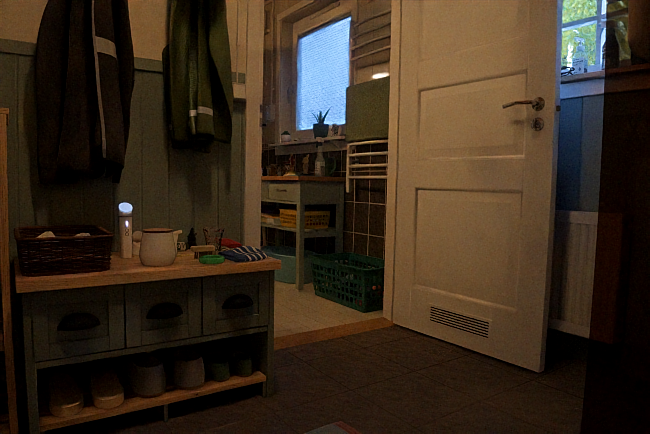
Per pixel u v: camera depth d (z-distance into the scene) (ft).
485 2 6.188
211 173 5.830
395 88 7.733
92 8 4.496
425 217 7.160
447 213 6.822
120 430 4.239
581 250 5.891
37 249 3.743
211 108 5.316
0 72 4.485
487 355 6.419
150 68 5.290
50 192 4.838
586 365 6.049
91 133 4.714
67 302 3.849
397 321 7.671
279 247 12.318
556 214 6.157
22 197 4.681
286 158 12.624
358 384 5.424
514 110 5.912
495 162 6.142
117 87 4.701
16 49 4.525
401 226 7.548
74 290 3.875
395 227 7.860
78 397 4.141
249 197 6.103
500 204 6.117
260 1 5.984
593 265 5.783
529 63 5.705
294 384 5.386
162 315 4.234
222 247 5.444
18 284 3.574
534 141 5.692
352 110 9.679
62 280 3.755
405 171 7.446
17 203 4.670
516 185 5.907
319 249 11.420
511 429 4.418
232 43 5.858
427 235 7.137
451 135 6.724
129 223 4.769
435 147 6.966
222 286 4.641
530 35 5.677
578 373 5.785
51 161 4.704
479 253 6.398
